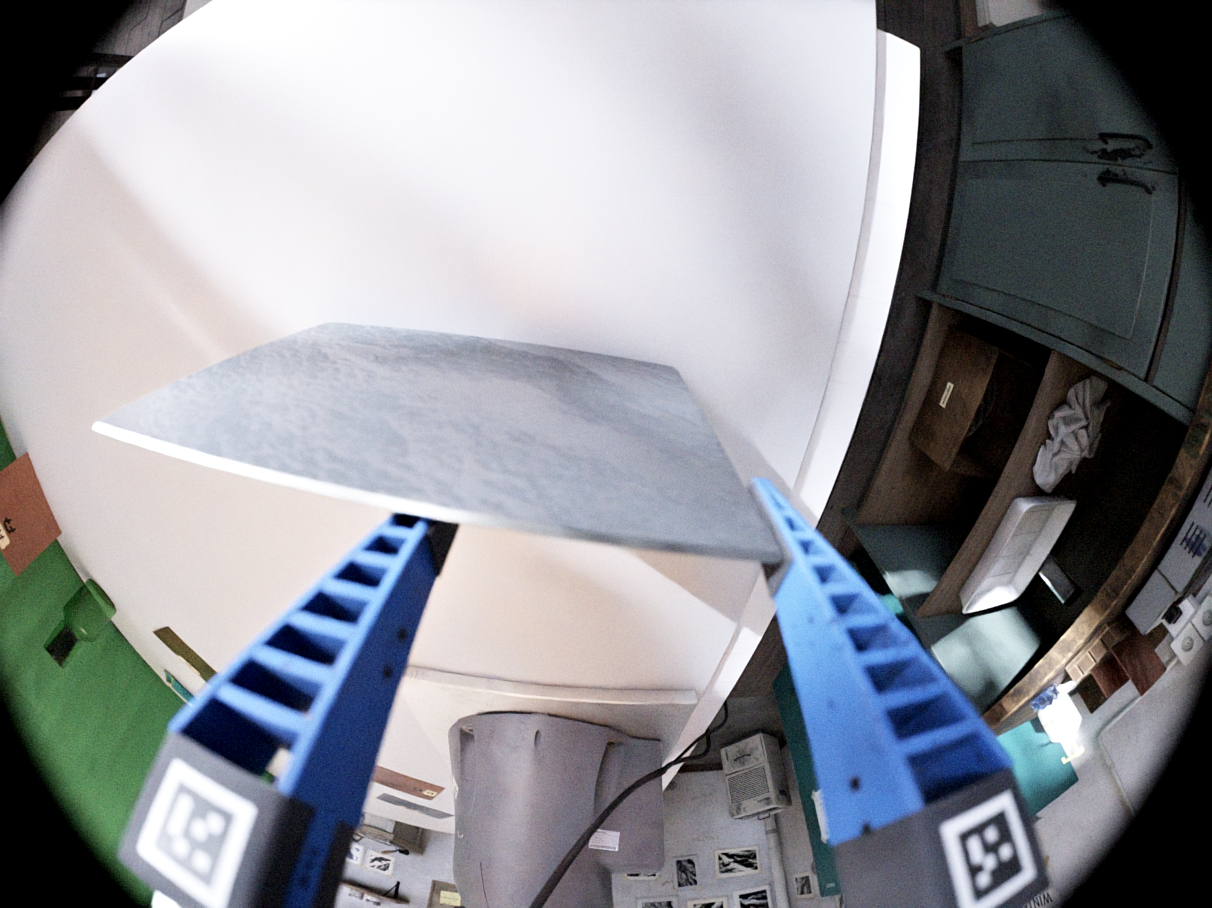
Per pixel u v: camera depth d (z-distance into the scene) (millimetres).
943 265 801
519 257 185
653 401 152
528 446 103
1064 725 421
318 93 135
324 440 87
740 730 2206
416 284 191
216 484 262
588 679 362
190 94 115
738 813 1847
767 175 161
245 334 201
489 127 153
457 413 113
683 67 137
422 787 644
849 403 221
